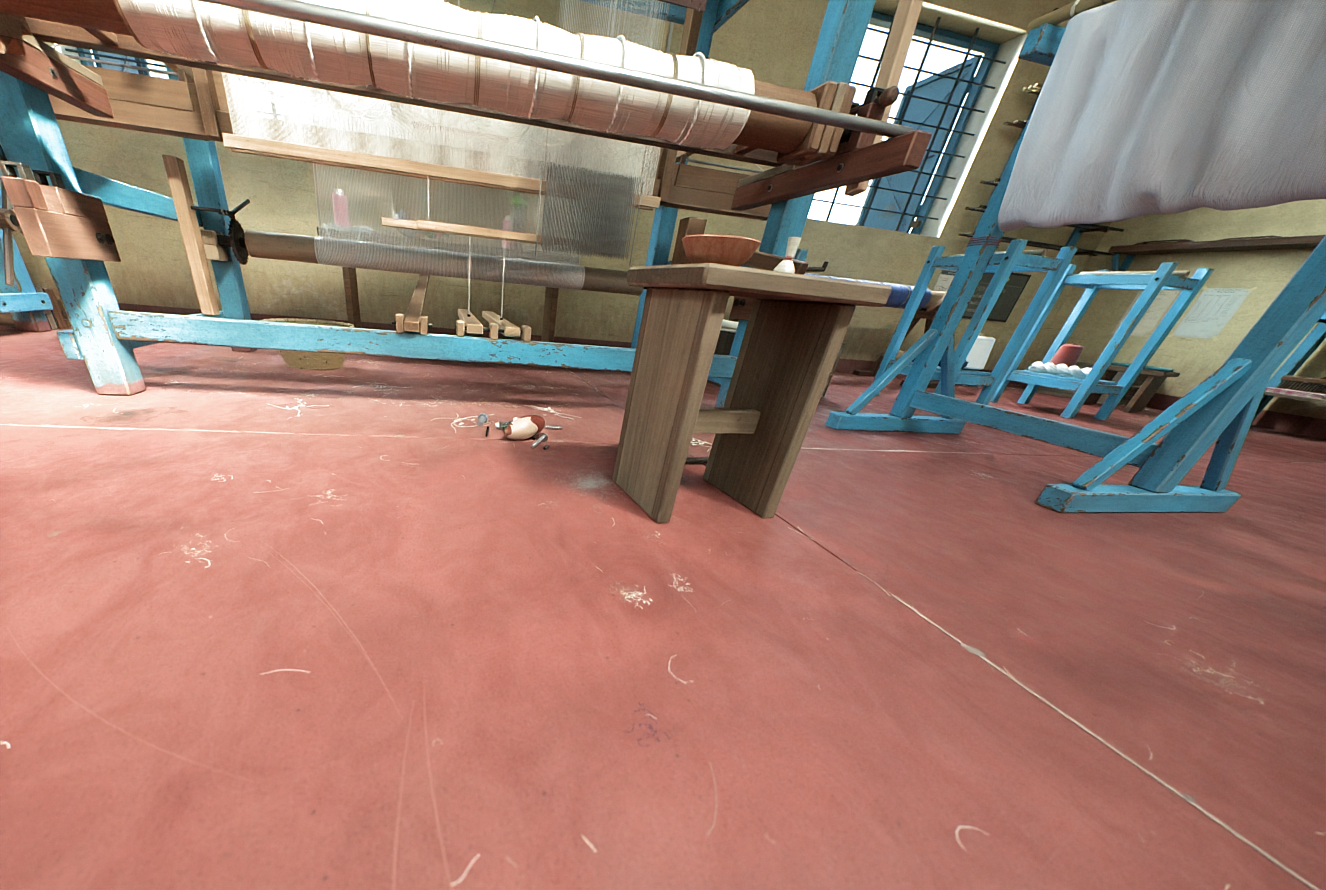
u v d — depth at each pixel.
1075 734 0.471
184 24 0.788
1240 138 0.936
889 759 0.424
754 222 2.963
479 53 0.791
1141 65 1.052
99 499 0.736
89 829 0.317
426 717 0.422
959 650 0.579
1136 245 3.142
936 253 2.243
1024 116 2.935
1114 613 0.692
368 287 2.759
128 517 0.694
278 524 0.714
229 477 0.854
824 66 1.196
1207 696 0.541
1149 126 1.048
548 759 0.394
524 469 1.028
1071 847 0.365
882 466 1.301
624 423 0.942
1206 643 0.641
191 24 0.789
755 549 0.777
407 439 1.148
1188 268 3.052
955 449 1.568
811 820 0.366
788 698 0.481
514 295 2.924
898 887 0.328
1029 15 2.671
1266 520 1.162
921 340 1.597
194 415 1.173
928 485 1.180
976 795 0.399
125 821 0.323
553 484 0.962
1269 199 0.939
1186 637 0.650
